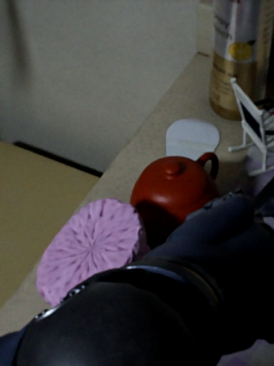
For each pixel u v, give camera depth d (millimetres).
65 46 1093
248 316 404
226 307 365
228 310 389
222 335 339
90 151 1243
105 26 1024
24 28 1109
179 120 876
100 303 279
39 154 1324
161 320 281
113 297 283
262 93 854
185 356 278
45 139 1283
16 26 1115
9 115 1287
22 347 287
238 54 797
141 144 855
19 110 1262
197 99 899
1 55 1182
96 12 1013
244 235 421
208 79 921
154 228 724
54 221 1130
